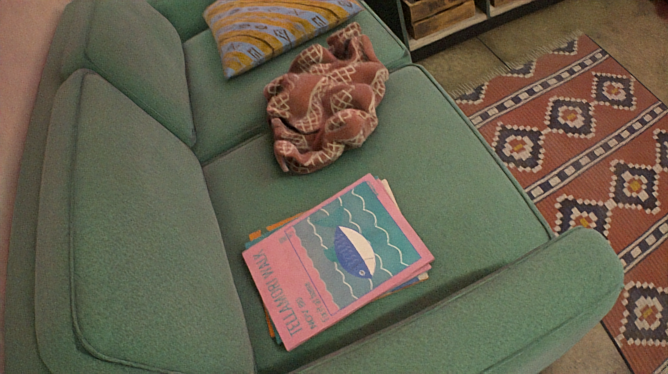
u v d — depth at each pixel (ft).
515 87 4.570
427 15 4.612
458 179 2.544
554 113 4.245
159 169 2.305
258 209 2.803
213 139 3.368
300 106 2.870
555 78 4.483
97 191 1.702
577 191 3.721
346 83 2.933
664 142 3.666
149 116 2.667
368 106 2.714
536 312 1.519
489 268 2.236
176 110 3.089
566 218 3.622
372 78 2.881
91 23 2.633
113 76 2.573
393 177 2.683
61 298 1.308
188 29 4.385
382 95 2.927
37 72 2.856
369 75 2.883
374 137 2.887
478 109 4.544
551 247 1.662
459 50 5.124
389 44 3.407
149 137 2.347
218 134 3.374
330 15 3.423
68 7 3.411
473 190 2.481
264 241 2.613
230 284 2.313
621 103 4.065
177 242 2.062
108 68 2.529
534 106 4.365
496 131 4.334
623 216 3.445
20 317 1.522
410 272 2.263
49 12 3.351
